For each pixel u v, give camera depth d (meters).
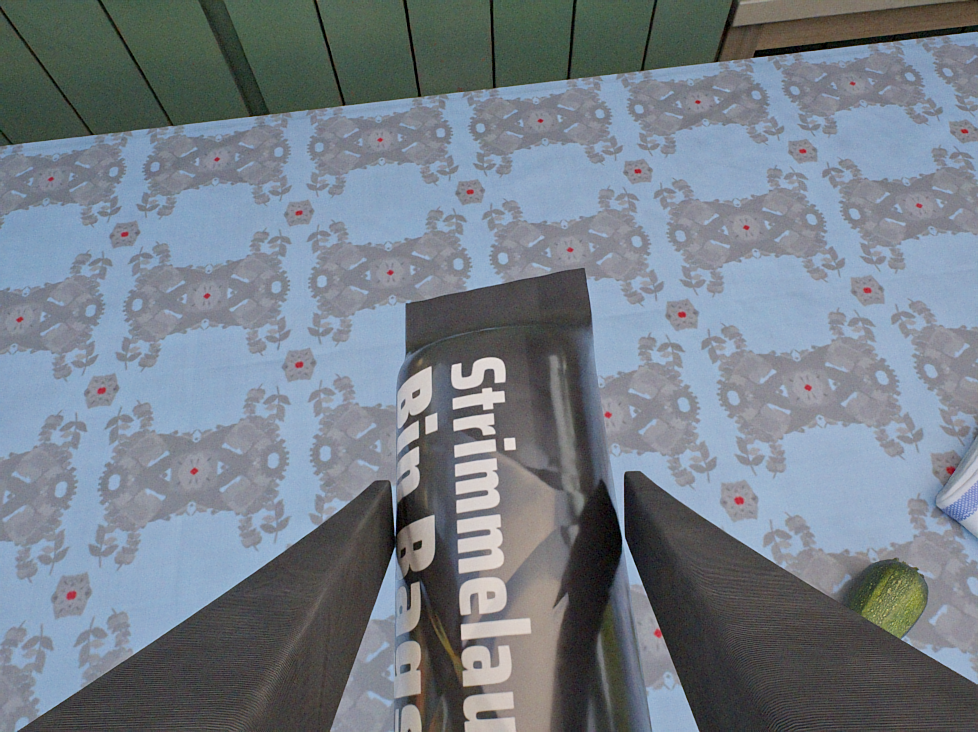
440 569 0.128
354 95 0.803
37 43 0.696
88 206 0.627
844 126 0.647
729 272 0.574
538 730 0.111
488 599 0.121
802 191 0.612
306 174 0.638
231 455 0.511
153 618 0.459
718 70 0.687
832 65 0.686
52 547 0.483
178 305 0.574
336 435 0.516
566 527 0.129
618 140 0.647
